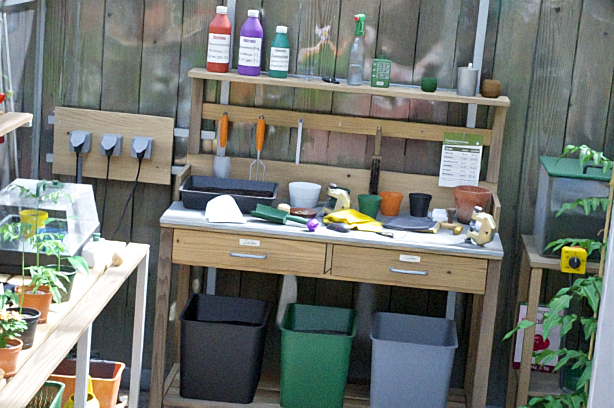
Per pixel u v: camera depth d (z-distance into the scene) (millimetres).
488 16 5334
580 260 4889
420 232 5050
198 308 5416
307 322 5399
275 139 5484
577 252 4884
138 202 5571
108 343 5695
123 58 5461
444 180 5355
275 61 5261
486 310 4922
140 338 4771
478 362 4961
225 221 4927
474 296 5439
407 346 5025
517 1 5316
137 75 5471
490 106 5400
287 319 5283
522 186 5453
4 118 4136
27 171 5576
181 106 5482
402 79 5403
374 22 5368
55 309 3923
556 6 5310
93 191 5574
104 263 4450
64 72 5487
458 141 5324
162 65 5457
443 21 5349
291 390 5099
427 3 5340
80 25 5447
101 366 4655
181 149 5516
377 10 5358
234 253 4901
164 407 5505
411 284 4932
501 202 5471
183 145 5513
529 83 5373
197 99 5376
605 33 5318
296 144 5481
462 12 5338
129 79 5476
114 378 4662
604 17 5306
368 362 5636
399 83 5407
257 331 5057
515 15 5327
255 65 5259
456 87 5395
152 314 5659
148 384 5659
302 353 5061
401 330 5380
